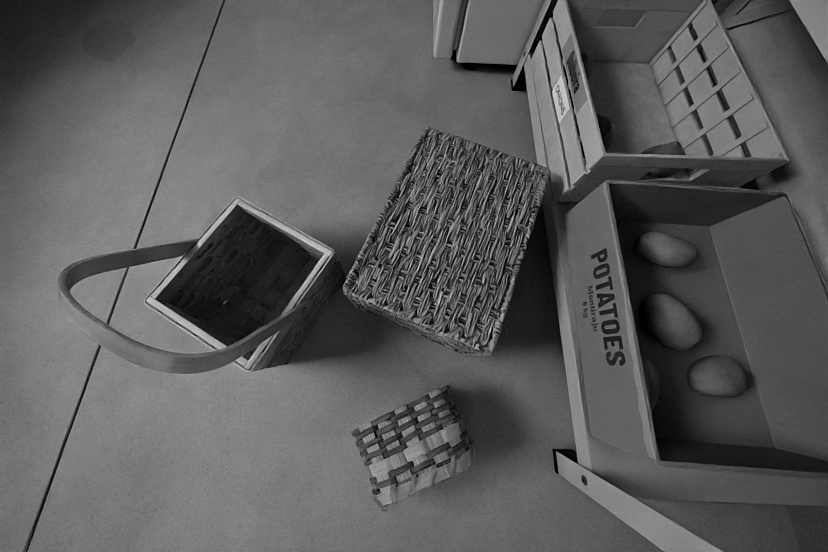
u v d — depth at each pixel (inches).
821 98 17.75
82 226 23.80
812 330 14.80
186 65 29.79
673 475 15.54
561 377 20.73
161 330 21.26
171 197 24.83
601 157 16.13
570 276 19.05
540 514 18.11
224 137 26.96
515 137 27.59
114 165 25.75
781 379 15.84
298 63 30.18
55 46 30.31
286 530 17.61
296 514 17.88
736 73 18.59
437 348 21.22
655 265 19.21
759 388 16.77
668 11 21.47
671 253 17.62
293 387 20.19
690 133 21.57
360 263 16.43
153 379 20.19
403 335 21.47
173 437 19.08
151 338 21.07
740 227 18.32
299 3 33.22
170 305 16.47
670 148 19.47
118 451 18.77
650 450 12.23
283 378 20.37
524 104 28.95
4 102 27.80
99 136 26.73
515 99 29.14
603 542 17.71
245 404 19.79
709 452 13.90
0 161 25.66
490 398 20.20
